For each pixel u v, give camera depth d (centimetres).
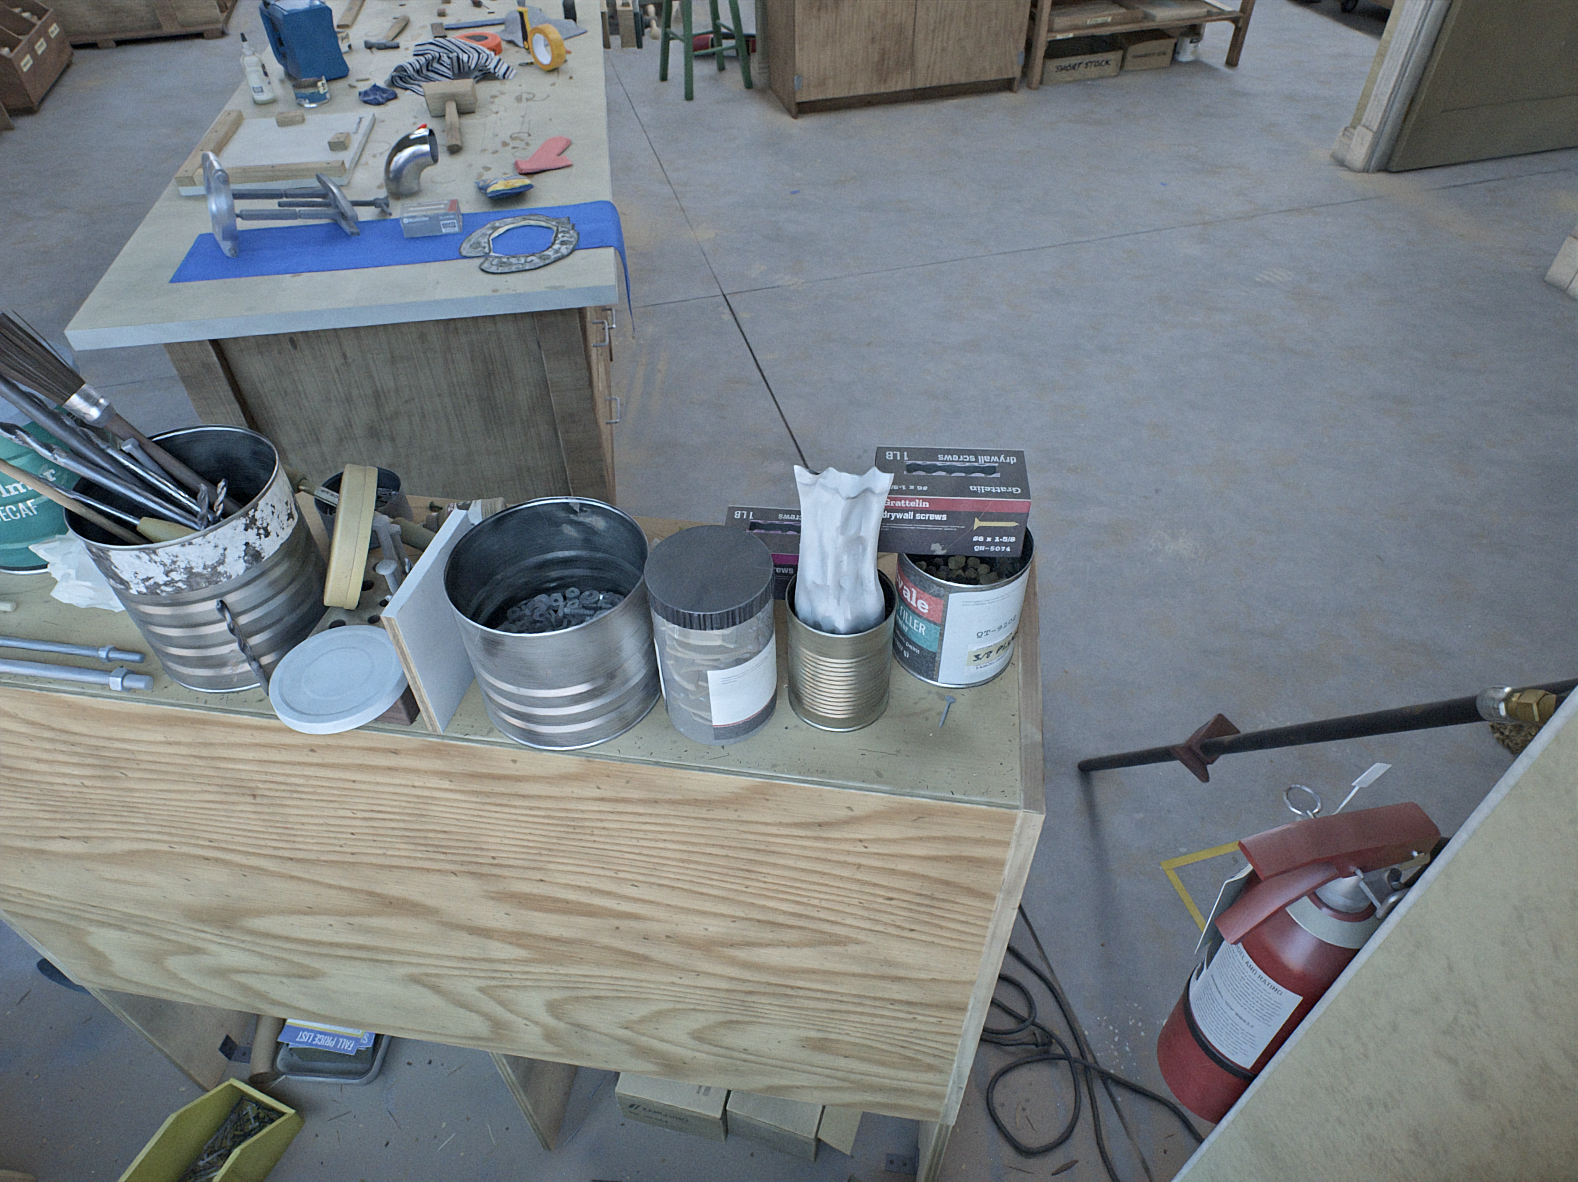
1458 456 290.3
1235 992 83.0
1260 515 272.9
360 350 211.0
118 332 184.8
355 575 82.1
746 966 103.9
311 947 118.4
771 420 308.4
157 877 111.4
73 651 90.1
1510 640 238.8
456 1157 162.0
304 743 87.2
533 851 94.1
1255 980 80.1
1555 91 428.1
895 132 476.4
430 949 113.4
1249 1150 87.7
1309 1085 77.2
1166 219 404.8
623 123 490.2
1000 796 78.7
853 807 80.9
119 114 509.8
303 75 275.1
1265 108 491.6
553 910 101.9
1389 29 408.4
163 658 86.7
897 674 87.9
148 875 111.4
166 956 127.8
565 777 84.5
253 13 637.7
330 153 237.7
